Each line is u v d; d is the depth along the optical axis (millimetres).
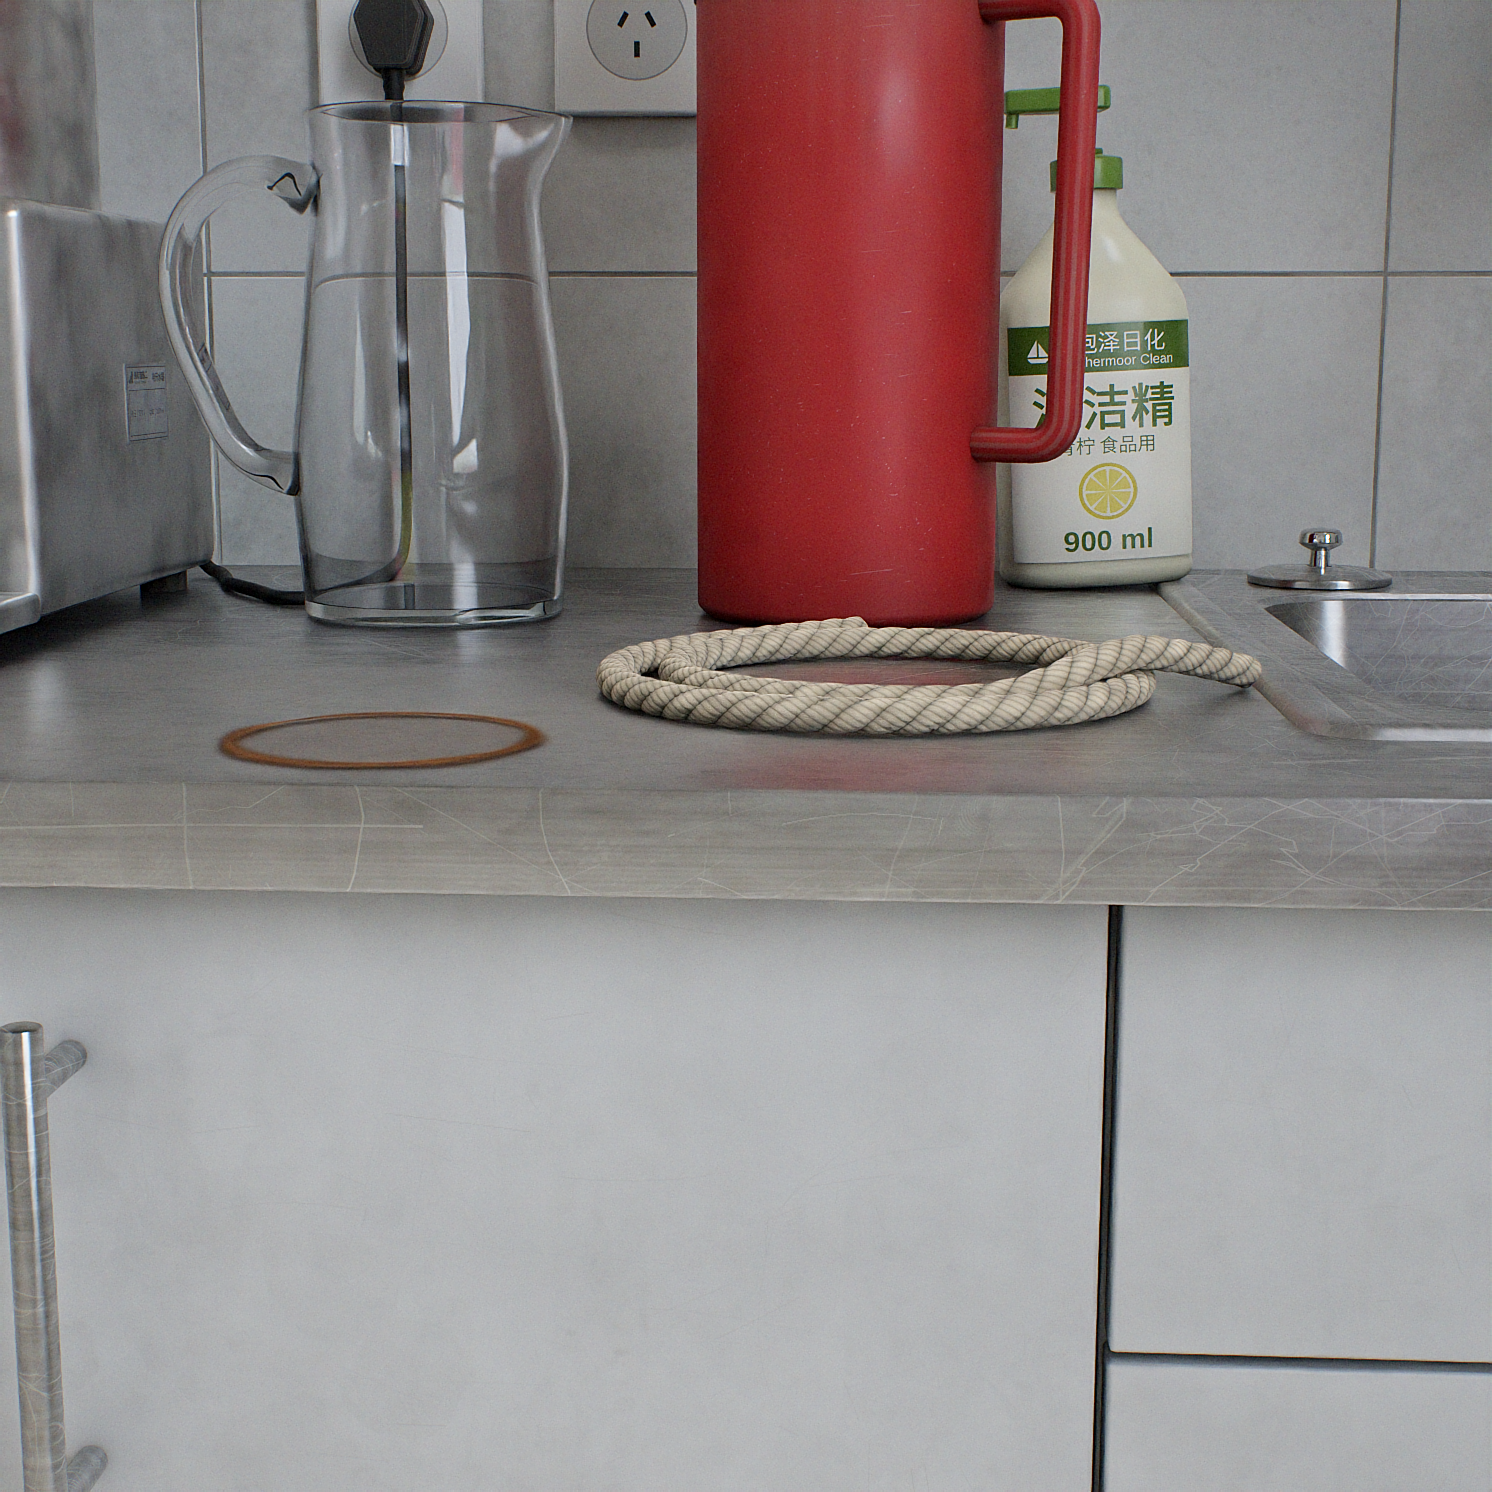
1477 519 1171
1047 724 702
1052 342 919
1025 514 1088
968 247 929
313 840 620
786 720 692
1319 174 1147
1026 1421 678
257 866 622
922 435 929
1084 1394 675
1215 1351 670
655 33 1145
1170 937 650
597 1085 668
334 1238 682
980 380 946
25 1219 640
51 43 935
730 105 923
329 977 668
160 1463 699
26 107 923
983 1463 681
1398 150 1142
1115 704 719
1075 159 902
